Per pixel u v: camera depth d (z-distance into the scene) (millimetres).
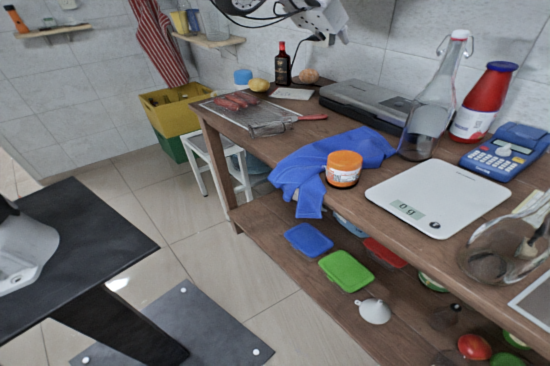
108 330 714
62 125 1873
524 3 595
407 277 1117
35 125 1792
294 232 1213
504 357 873
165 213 1776
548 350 380
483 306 430
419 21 772
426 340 938
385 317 982
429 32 768
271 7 1177
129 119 2079
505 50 663
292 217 1390
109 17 1643
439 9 721
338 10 617
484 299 425
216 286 1378
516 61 658
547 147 643
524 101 687
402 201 569
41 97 1716
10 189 2030
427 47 793
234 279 1403
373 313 980
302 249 1141
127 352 821
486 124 687
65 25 1508
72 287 446
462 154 710
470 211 540
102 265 476
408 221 529
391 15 821
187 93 2155
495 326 962
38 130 1818
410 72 869
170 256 1524
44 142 1880
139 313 854
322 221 1362
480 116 671
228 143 1438
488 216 551
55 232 529
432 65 808
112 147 2144
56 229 544
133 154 2260
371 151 691
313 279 1129
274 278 1398
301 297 1317
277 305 1292
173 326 1224
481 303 430
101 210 579
